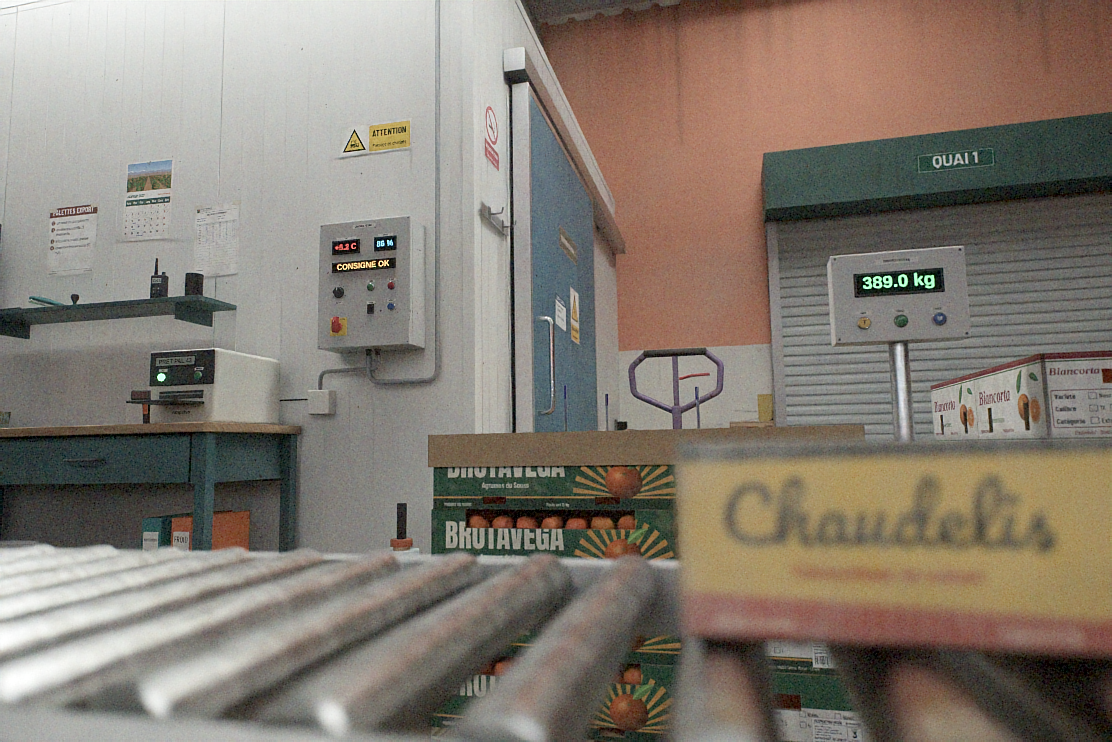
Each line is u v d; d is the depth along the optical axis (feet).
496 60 9.442
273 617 1.658
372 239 8.134
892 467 1.111
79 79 10.027
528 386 9.292
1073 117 15.656
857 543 1.110
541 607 1.864
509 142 9.739
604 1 19.243
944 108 17.689
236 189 9.184
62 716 0.999
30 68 10.273
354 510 8.303
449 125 8.522
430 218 8.458
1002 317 16.655
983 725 0.819
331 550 8.322
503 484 5.506
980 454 1.085
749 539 1.148
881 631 1.090
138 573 2.016
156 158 9.553
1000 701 1.426
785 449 1.150
